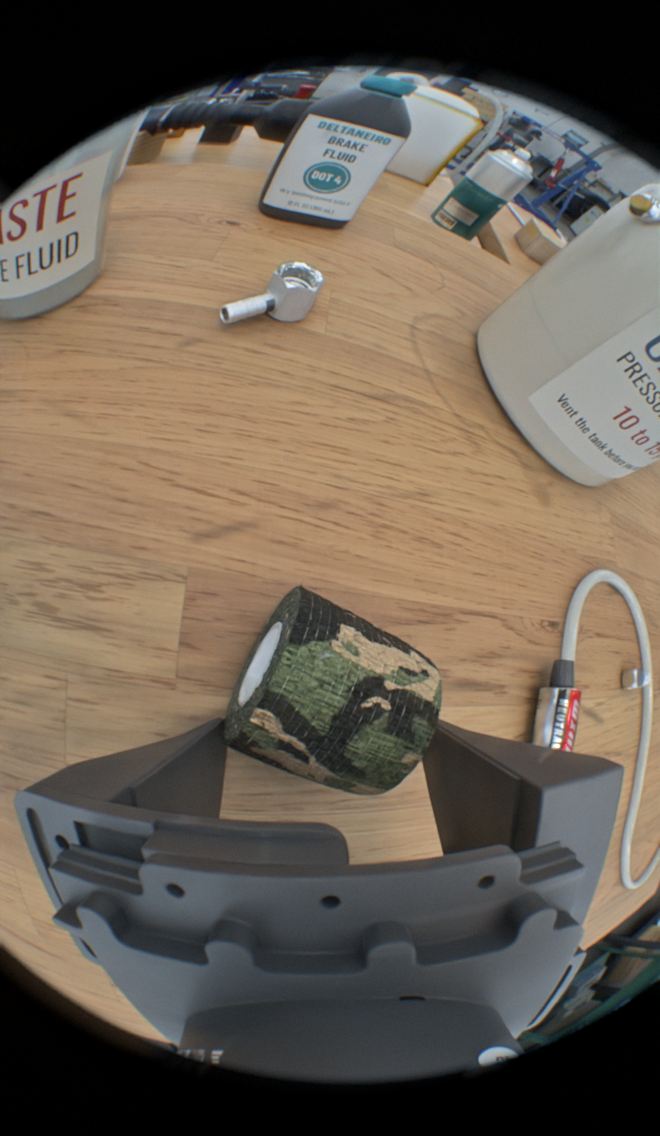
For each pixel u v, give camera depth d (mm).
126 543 142
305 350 193
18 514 125
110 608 135
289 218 212
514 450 237
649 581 279
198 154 279
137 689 133
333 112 114
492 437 231
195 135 294
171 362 163
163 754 86
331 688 106
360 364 204
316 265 213
